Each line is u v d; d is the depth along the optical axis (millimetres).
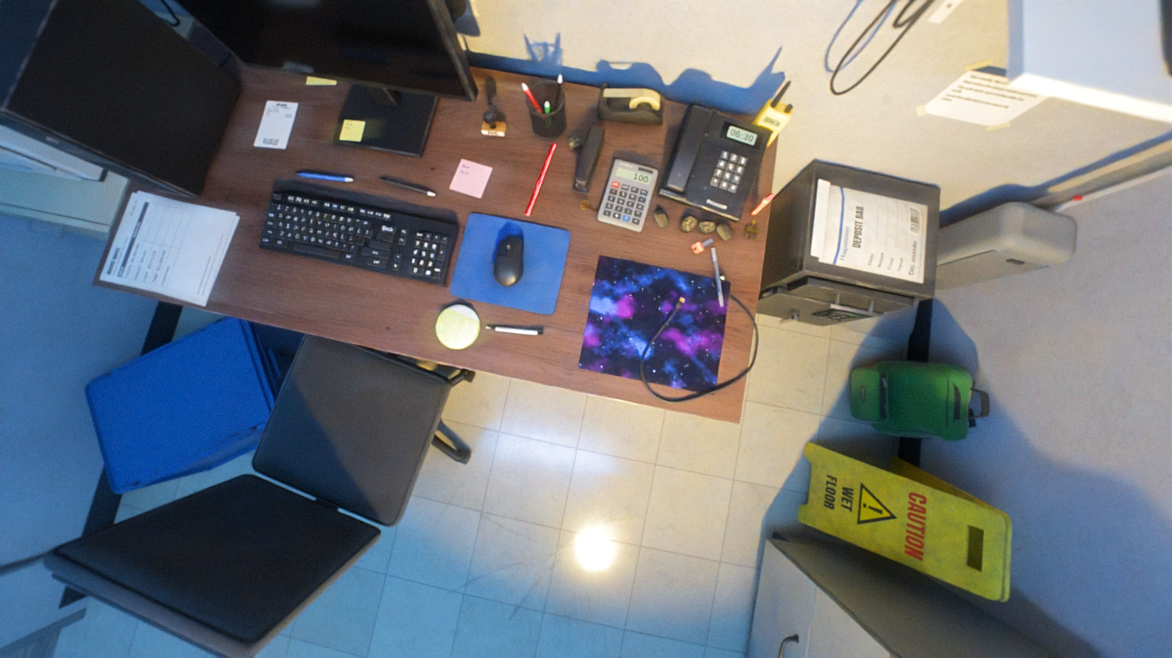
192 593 666
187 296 862
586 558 1468
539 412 1547
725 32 795
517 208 891
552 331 851
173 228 886
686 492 1502
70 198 932
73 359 1277
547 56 962
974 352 1292
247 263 875
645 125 921
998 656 852
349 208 863
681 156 827
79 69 643
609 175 902
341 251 863
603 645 1422
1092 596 868
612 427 1539
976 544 1000
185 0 640
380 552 1470
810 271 1075
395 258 852
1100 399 932
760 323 1596
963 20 662
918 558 1064
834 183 1112
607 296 861
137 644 1418
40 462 1235
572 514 1491
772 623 1232
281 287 866
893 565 1332
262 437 1097
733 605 1441
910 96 845
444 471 1515
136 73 723
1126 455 863
